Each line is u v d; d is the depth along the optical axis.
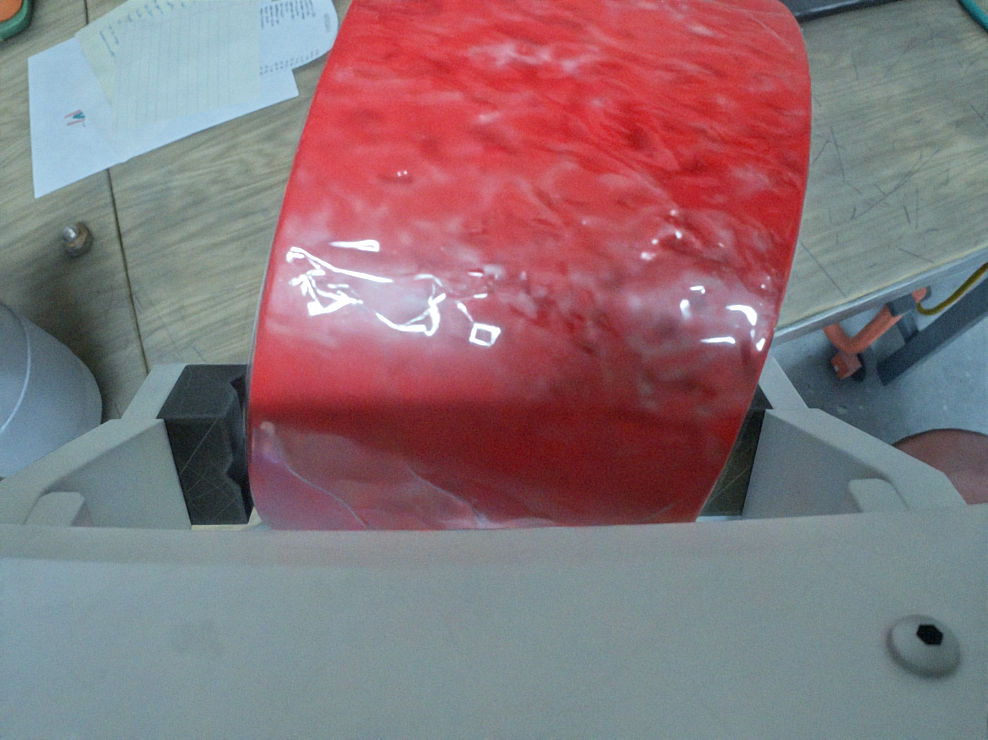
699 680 0.052
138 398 0.101
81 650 0.053
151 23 0.562
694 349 0.082
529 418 0.085
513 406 0.085
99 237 0.510
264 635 0.056
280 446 0.092
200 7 0.563
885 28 0.538
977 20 0.536
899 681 0.051
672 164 0.080
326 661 0.054
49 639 0.054
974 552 0.062
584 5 0.085
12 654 0.052
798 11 0.529
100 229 0.512
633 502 0.090
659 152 0.080
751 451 0.103
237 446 0.103
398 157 0.079
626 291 0.081
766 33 0.090
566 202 0.080
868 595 0.059
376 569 0.062
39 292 0.500
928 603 0.057
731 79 0.084
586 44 0.082
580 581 0.061
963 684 0.050
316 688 0.052
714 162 0.081
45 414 0.394
